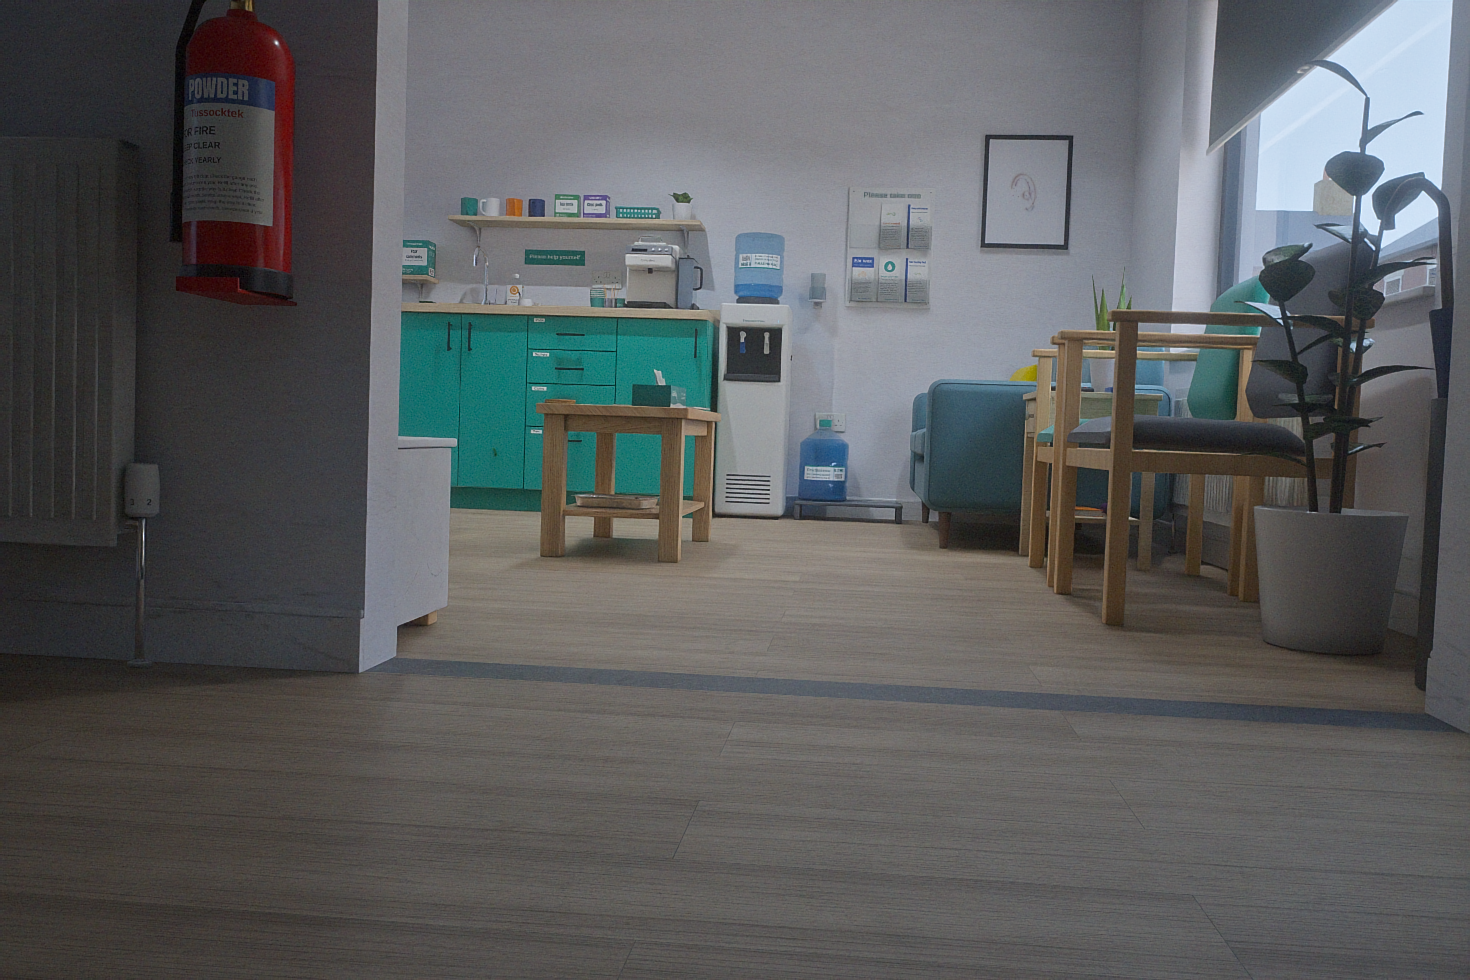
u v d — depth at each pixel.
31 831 1.120
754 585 3.128
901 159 5.824
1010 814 1.277
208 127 1.698
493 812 1.222
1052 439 3.379
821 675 1.982
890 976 0.882
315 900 0.983
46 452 1.828
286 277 1.767
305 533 1.885
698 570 3.421
